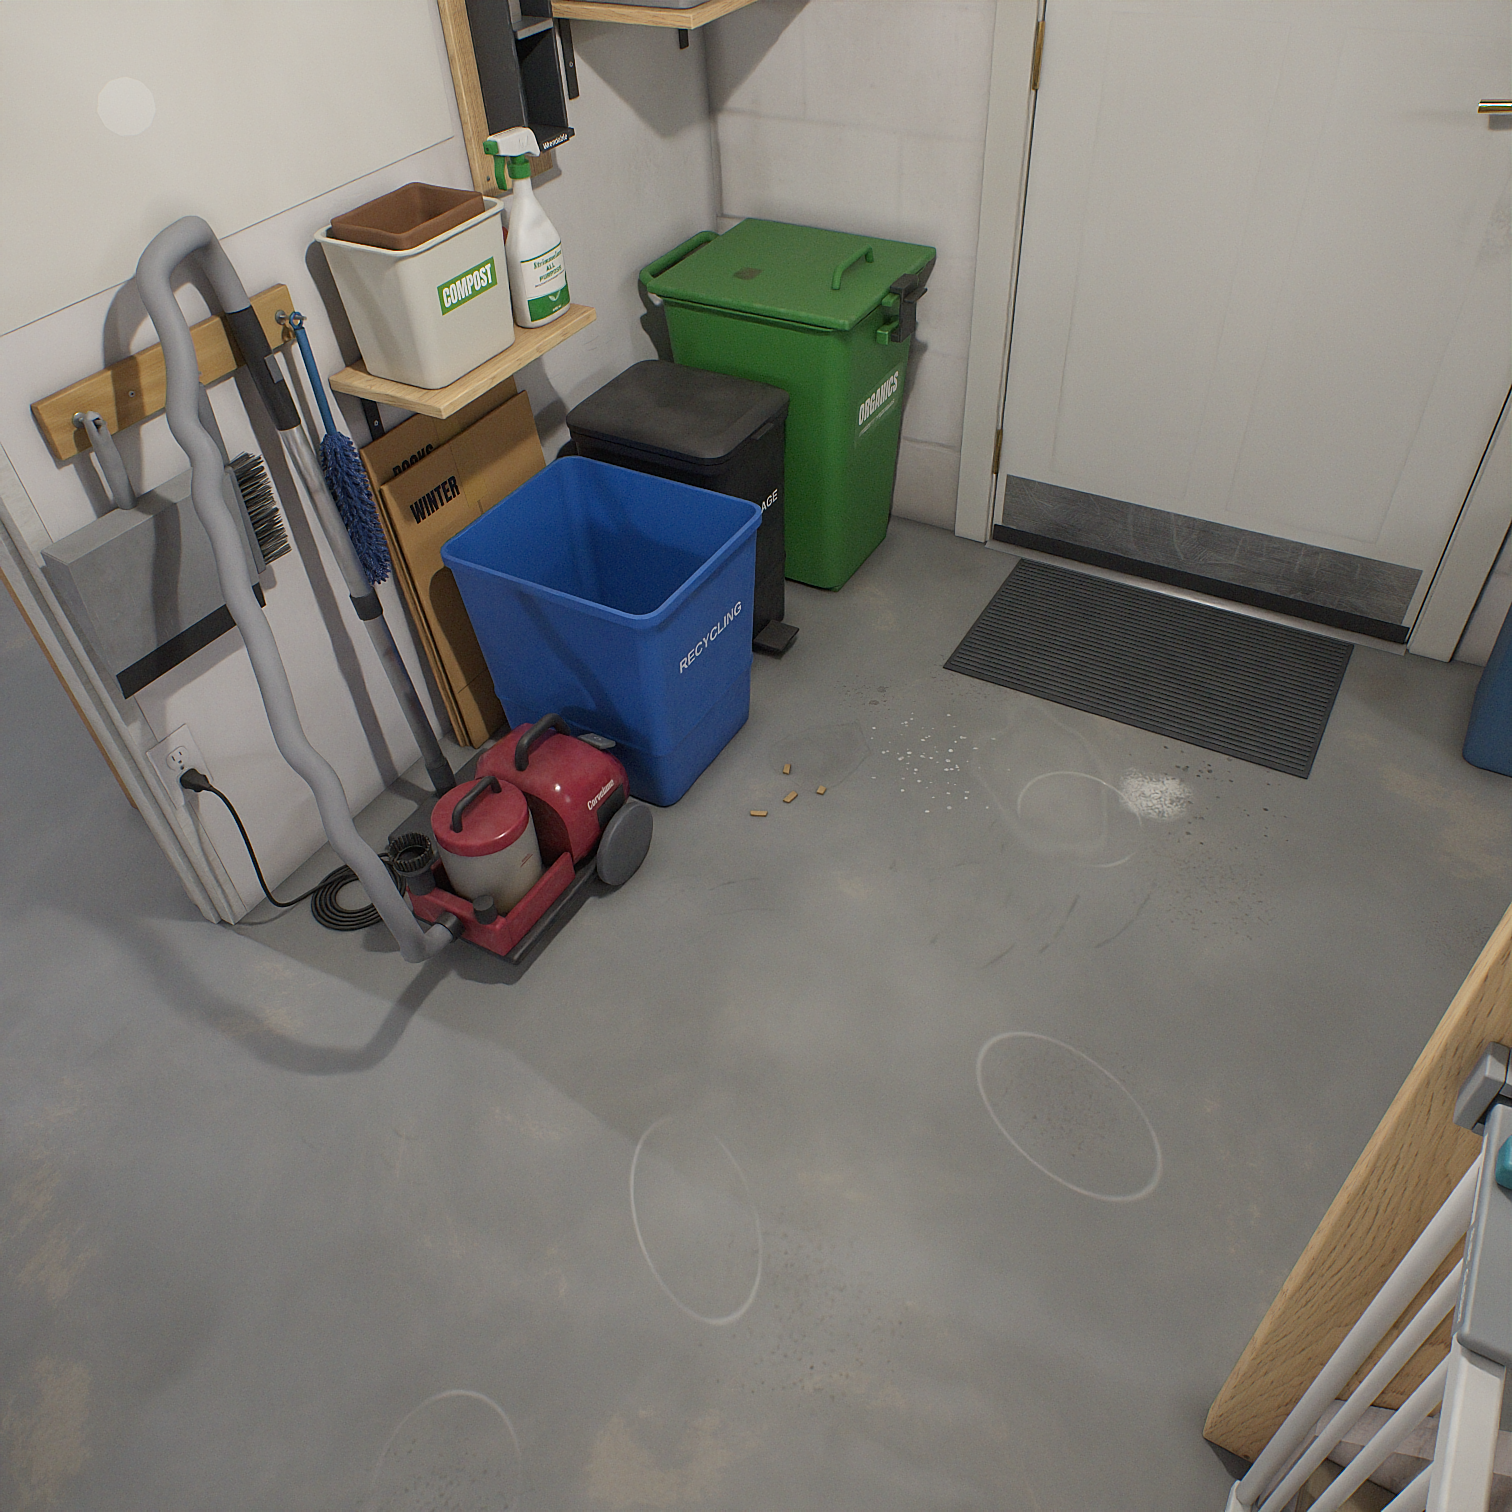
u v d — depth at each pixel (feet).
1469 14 5.542
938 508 8.748
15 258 4.354
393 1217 5.128
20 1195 5.283
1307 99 6.063
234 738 5.959
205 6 4.667
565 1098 5.509
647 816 6.390
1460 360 6.439
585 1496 4.320
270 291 5.281
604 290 7.386
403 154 5.720
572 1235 5.033
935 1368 4.582
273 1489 4.384
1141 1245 4.890
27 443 4.610
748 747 7.191
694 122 7.642
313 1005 5.958
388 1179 5.257
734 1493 4.305
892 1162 5.205
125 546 4.815
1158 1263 4.833
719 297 7.046
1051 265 7.236
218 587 5.325
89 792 7.173
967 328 7.764
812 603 8.227
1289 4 5.860
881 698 7.463
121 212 4.636
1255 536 7.640
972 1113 5.358
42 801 7.135
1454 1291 2.422
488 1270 4.940
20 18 4.123
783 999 5.853
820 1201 5.091
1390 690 7.296
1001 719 7.269
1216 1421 4.233
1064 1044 5.595
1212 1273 4.794
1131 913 6.139
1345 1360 3.145
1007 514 8.476
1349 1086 5.368
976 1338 4.655
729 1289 4.838
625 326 7.689
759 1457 4.386
